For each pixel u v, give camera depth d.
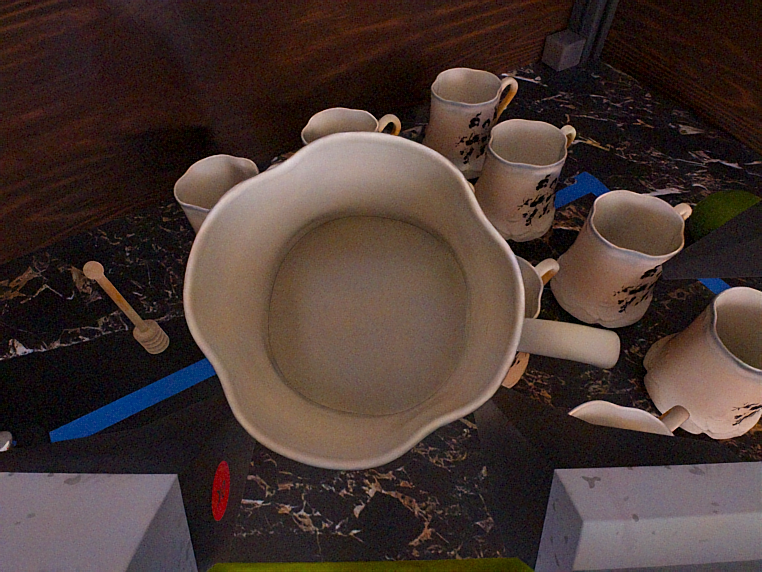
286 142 0.522
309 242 0.170
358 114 0.418
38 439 0.335
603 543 0.066
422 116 0.566
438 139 0.458
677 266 0.142
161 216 0.479
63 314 0.410
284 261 0.165
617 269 0.326
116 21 0.355
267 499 0.314
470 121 0.428
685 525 0.065
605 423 0.269
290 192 0.105
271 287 0.150
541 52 0.626
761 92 0.479
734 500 0.067
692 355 0.294
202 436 0.088
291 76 0.467
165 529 0.067
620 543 0.066
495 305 0.102
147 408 0.356
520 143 0.419
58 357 0.384
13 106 0.359
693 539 0.066
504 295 0.096
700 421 0.307
